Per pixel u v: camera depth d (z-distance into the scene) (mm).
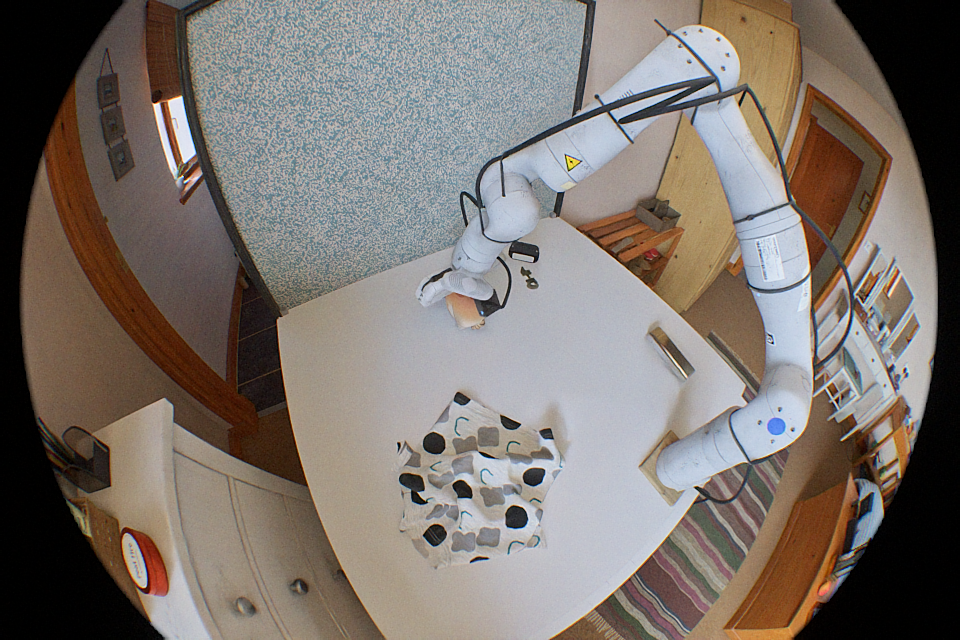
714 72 147
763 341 1471
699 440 317
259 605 137
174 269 807
